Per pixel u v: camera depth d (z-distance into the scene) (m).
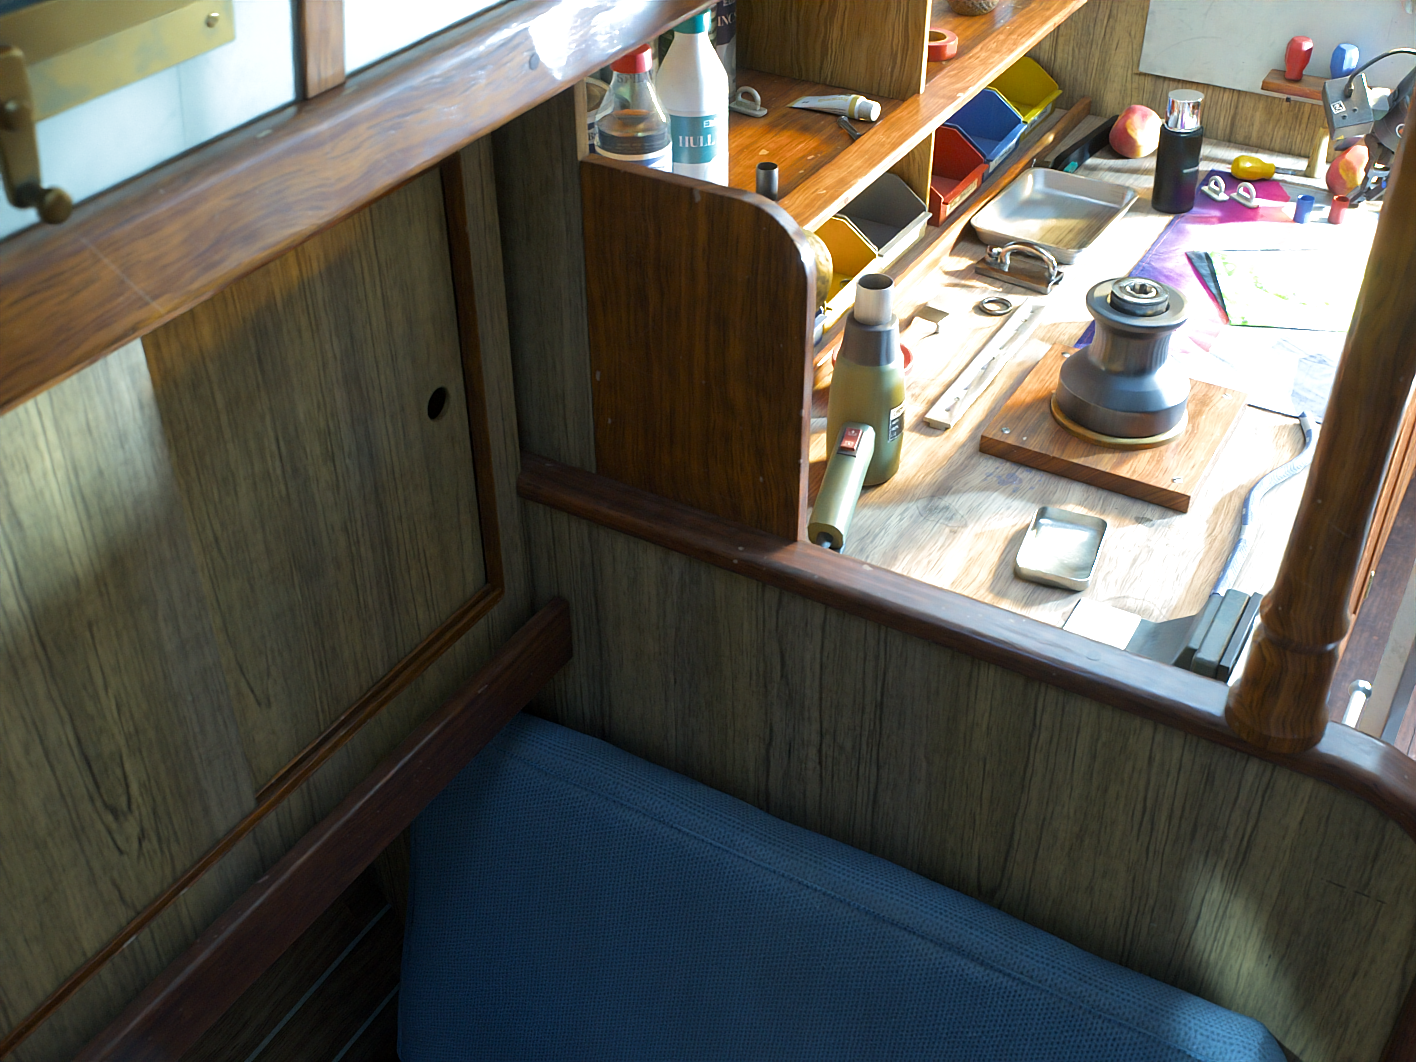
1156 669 0.990
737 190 0.979
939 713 1.084
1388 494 2.248
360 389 0.998
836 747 1.157
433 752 1.111
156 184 0.676
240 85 0.713
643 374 1.089
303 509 0.984
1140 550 1.486
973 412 1.683
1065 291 1.903
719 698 1.195
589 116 1.349
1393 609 2.793
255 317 0.895
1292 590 0.880
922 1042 1.130
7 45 0.569
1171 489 1.529
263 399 0.922
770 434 1.058
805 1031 1.180
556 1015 1.304
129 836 0.919
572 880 1.252
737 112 1.657
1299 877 0.998
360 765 1.099
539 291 1.098
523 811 1.260
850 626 1.084
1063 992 1.079
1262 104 2.220
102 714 0.869
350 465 1.013
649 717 1.252
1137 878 1.071
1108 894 1.093
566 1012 1.298
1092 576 1.443
